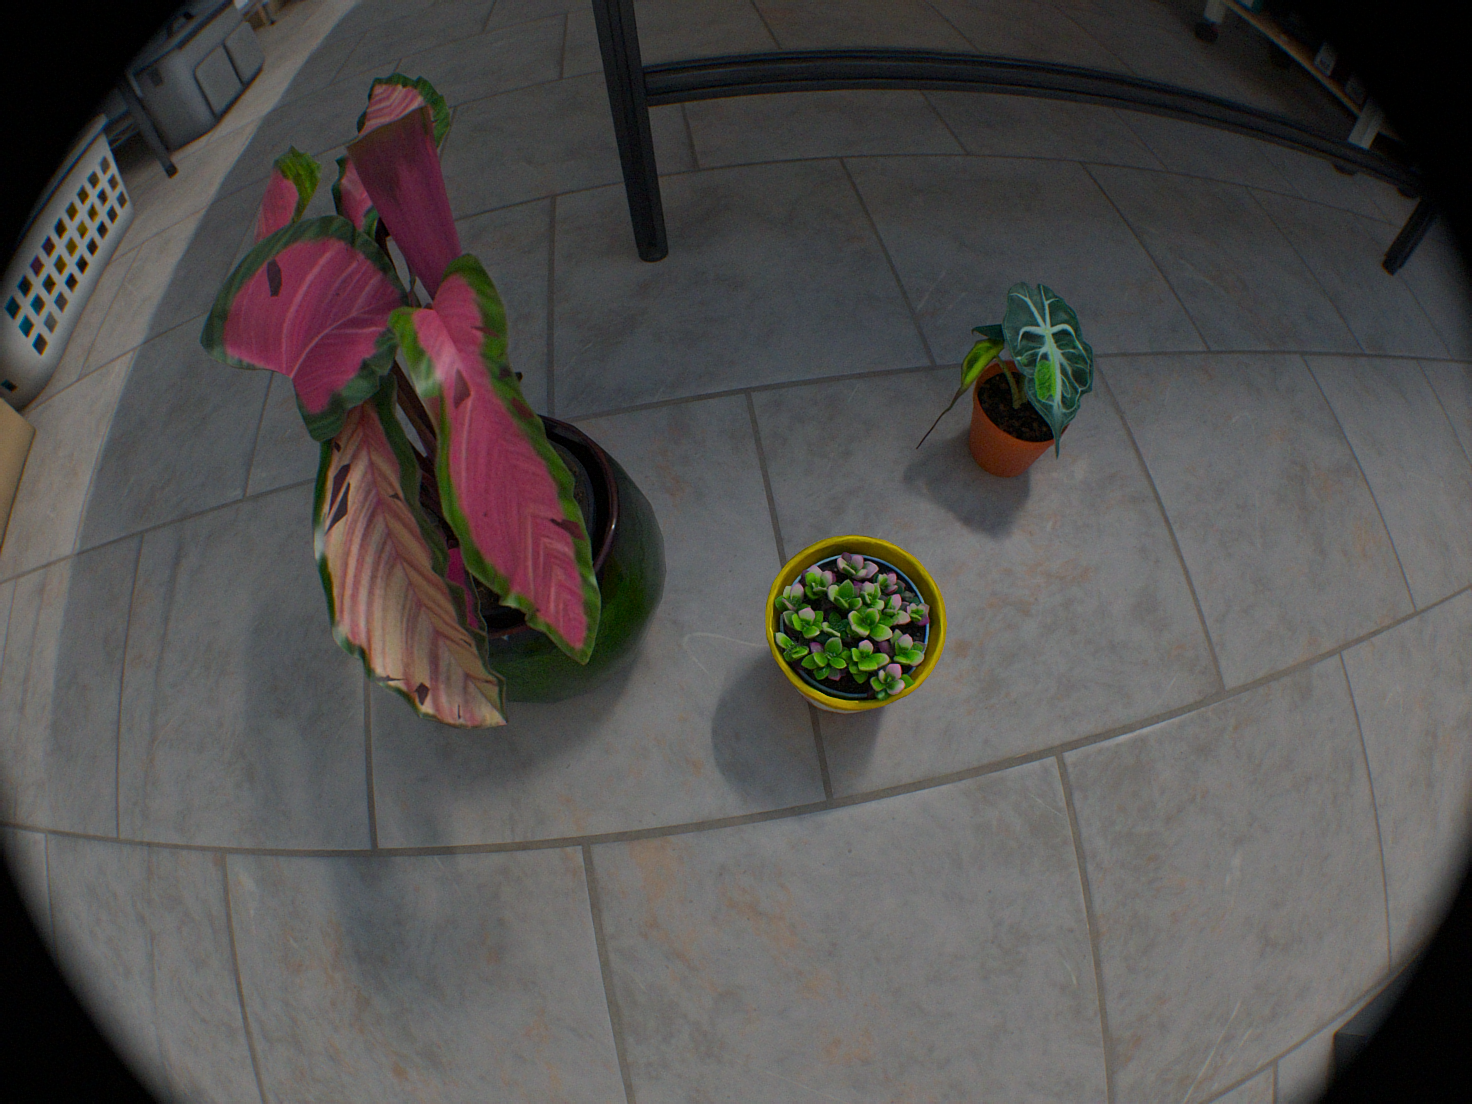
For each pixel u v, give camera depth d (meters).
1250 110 0.494
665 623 0.514
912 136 0.755
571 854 0.449
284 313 0.223
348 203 0.239
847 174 0.720
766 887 0.437
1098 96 0.497
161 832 0.445
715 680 0.496
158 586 0.544
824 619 0.426
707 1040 0.394
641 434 0.579
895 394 0.588
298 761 0.475
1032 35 0.930
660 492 0.557
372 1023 0.392
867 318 0.624
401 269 0.690
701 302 0.638
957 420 0.576
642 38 0.909
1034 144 0.757
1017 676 0.487
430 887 0.439
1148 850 0.427
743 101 0.797
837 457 0.564
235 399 0.633
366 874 0.441
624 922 0.430
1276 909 0.392
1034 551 0.526
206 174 0.898
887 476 0.556
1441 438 0.568
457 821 0.459
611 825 0.457
